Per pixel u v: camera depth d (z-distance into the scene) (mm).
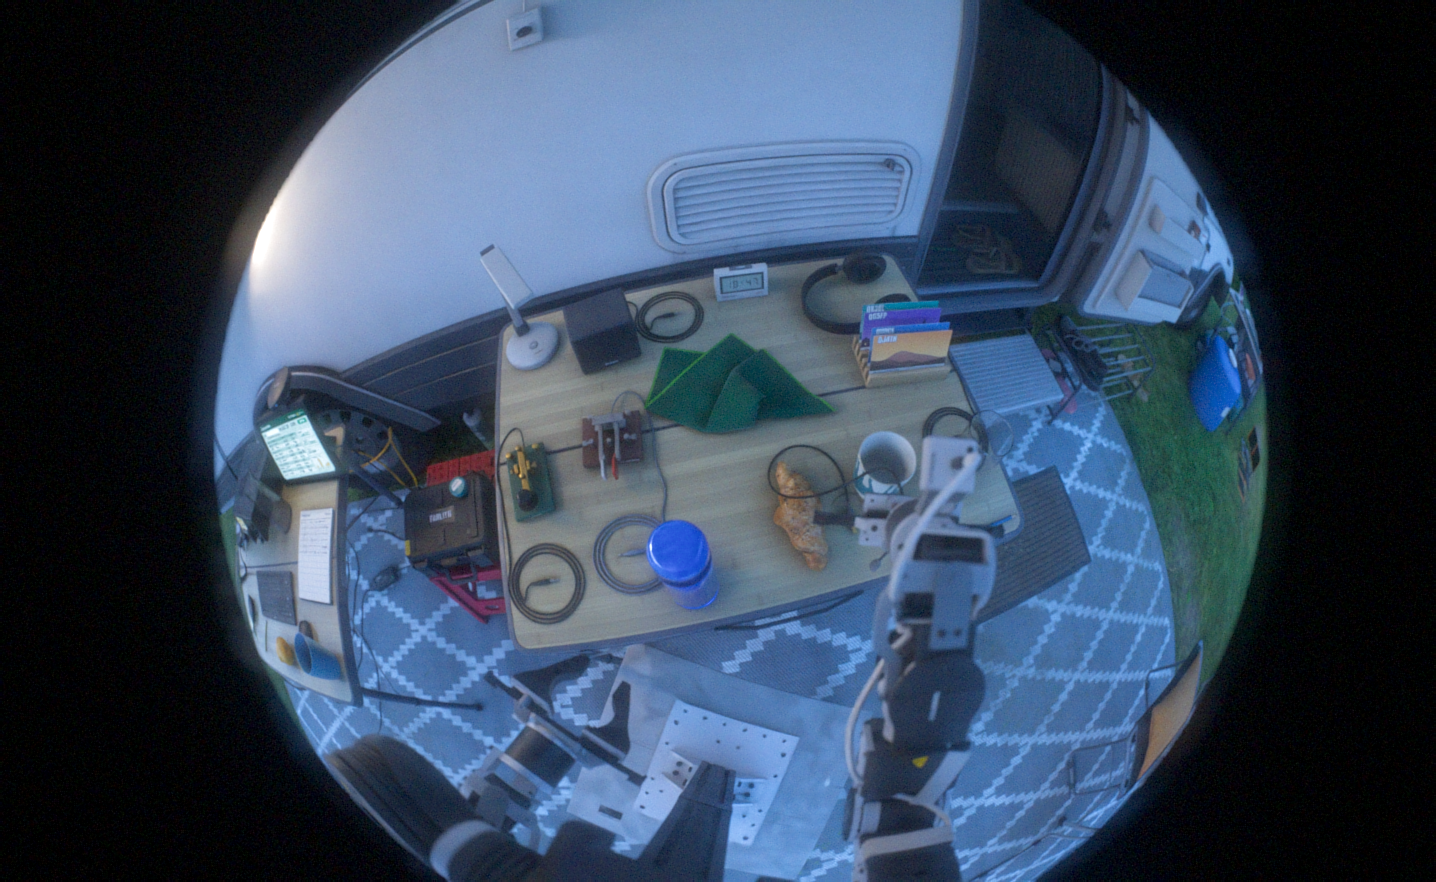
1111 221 997
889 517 410
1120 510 1422
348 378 889
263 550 650
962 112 697
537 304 935
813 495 664
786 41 554
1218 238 916
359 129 393
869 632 1294
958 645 269
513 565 692
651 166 744
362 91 291
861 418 800
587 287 943
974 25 474
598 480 755
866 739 309
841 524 436
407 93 401
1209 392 1454
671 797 700
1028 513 1432
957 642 270
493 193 685
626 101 612
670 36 513
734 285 886
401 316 835
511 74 485
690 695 803
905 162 808
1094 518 1415
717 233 904
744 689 809
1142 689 1075
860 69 617
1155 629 1184
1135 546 1351
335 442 789
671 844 297
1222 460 1457
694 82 608
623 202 797
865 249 879
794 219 916
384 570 1314
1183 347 1835
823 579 686
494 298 899
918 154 805
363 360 885
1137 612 1232
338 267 638
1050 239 1272
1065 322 1432
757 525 723
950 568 274
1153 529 1373
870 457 732
